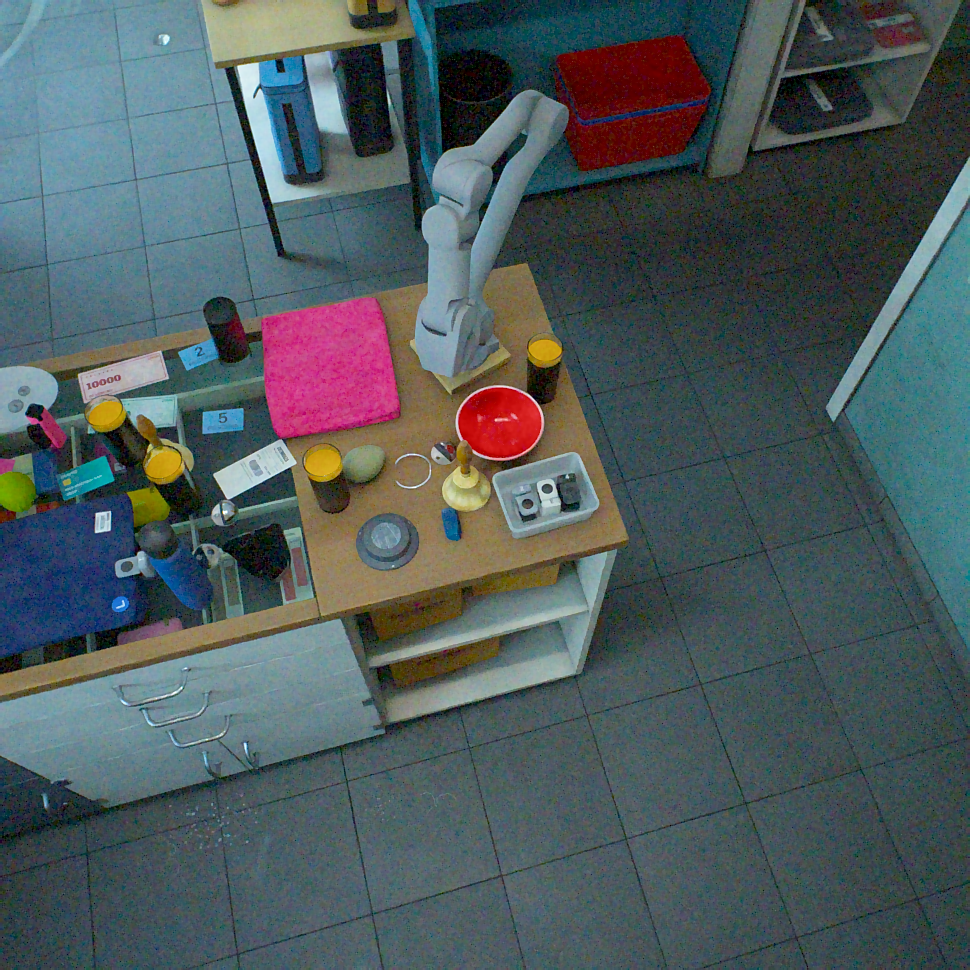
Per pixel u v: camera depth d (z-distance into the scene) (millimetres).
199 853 2227
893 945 2168
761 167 3314
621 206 3214
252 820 2264
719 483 2721
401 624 1896
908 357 2391
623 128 3025
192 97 3415
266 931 2153
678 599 2552
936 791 2331
